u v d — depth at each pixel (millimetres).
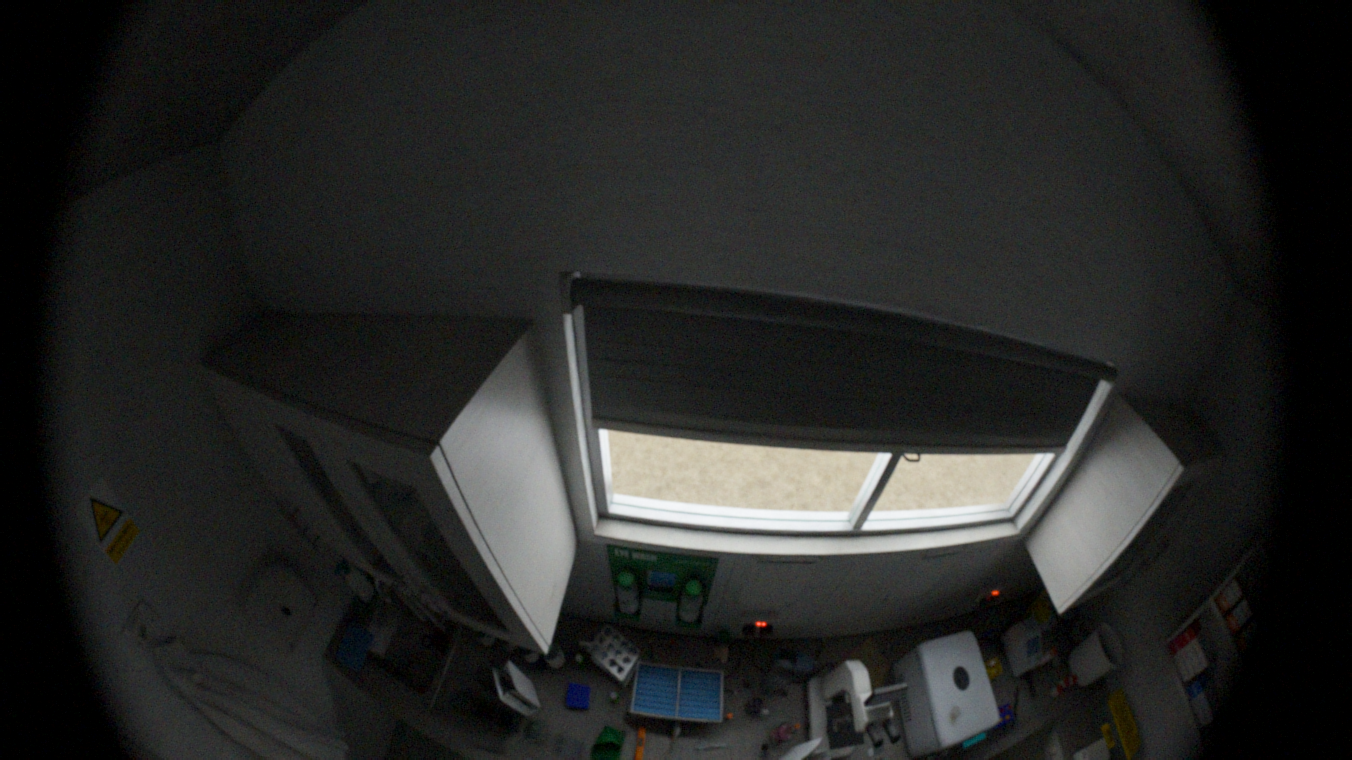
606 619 1218
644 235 488
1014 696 692
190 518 357
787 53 338
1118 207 260
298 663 671
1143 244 256
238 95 278
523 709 873
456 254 532
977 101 299
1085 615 749
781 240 465
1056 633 799
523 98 400
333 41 320
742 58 351
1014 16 208
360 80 368
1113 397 449
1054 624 835
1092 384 480
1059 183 302
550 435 680
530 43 359
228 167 421
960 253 416
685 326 587
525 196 474
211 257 443
